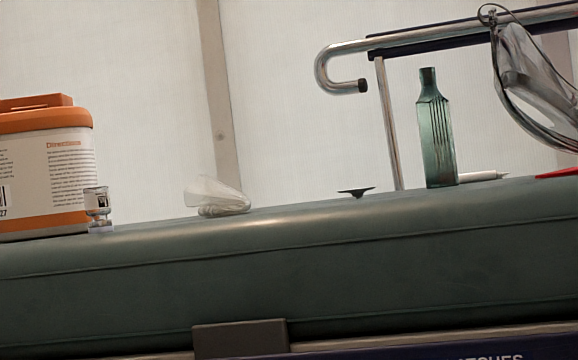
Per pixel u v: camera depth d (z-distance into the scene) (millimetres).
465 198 1120
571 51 1872
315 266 1151
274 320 1150
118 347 1231
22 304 1261
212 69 2075
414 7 1956
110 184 2151
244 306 1179
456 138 1938
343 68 1999
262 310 1173
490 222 1095
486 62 1918
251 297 1176
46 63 2188
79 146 1422
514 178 1505
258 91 2050
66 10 2172
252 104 2054
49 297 1252
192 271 1195
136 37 2125
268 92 2044
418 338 1114
